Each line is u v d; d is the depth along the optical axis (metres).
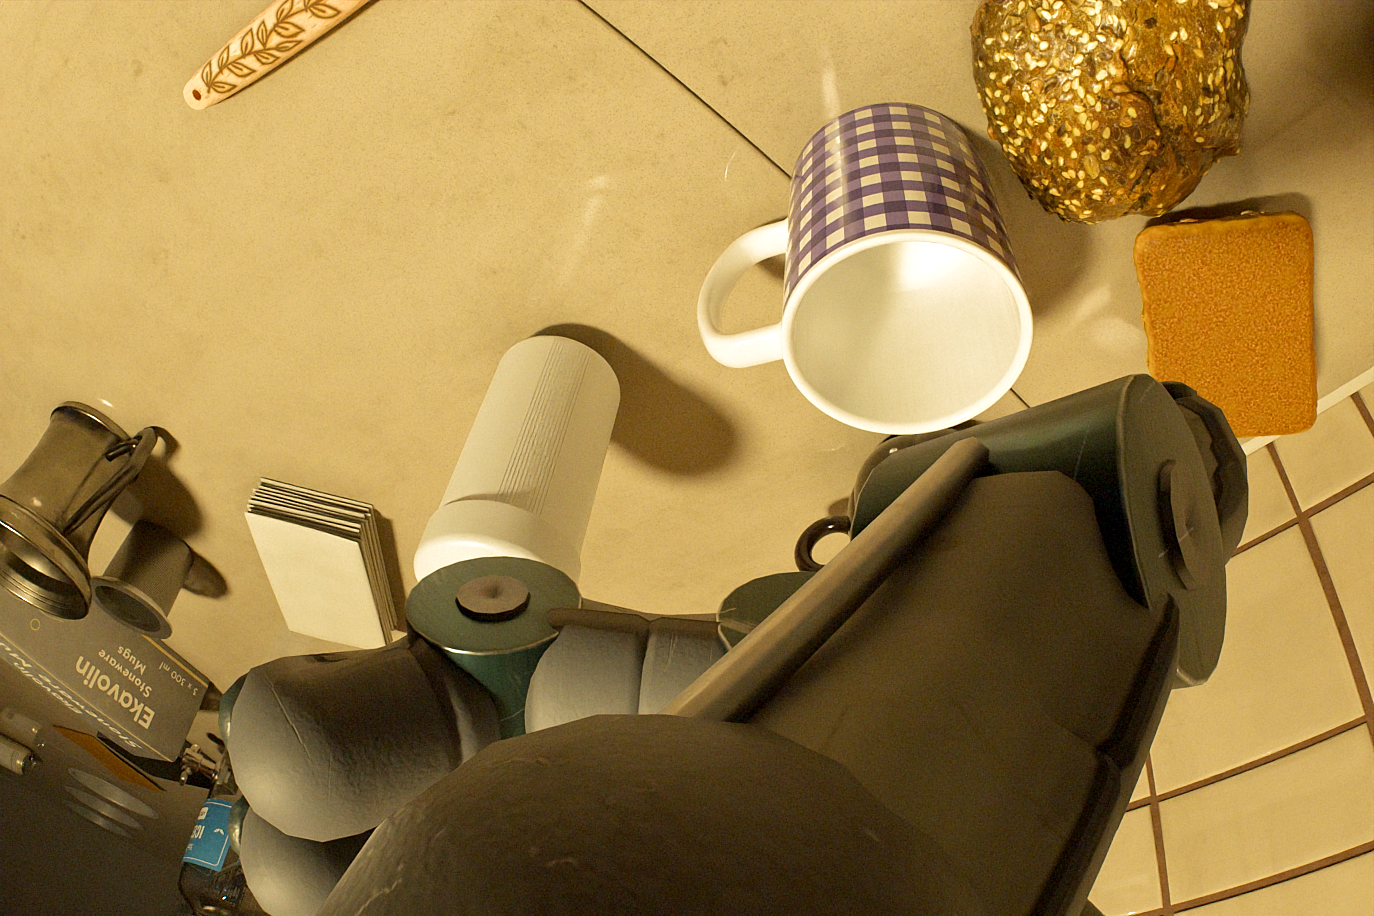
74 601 0.486
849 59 0.291
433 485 0.503
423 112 0.327
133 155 0.353
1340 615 0.307
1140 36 0.233
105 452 0.501
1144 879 0.316
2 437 0.552
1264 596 0.344
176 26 0.303
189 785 1.224
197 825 0.858
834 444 0.434
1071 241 0.330
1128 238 0.323
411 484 0.506
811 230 0.264
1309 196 0.290
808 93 0.303
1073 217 0.296
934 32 0.278
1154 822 0.330
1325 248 0.305
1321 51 0.247
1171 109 0.242
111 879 1.975
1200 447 0.053
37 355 0.472
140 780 1.273
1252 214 0.277
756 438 0.438
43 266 0.413
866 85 0.297
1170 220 0.313
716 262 0.329
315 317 0.417
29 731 1.302
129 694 0.714
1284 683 0.313
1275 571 0.346
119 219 0.383
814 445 0.436
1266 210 0.300
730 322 0.387
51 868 1.860
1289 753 0.294
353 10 0.285
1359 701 0.278
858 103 0.303
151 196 0.370
